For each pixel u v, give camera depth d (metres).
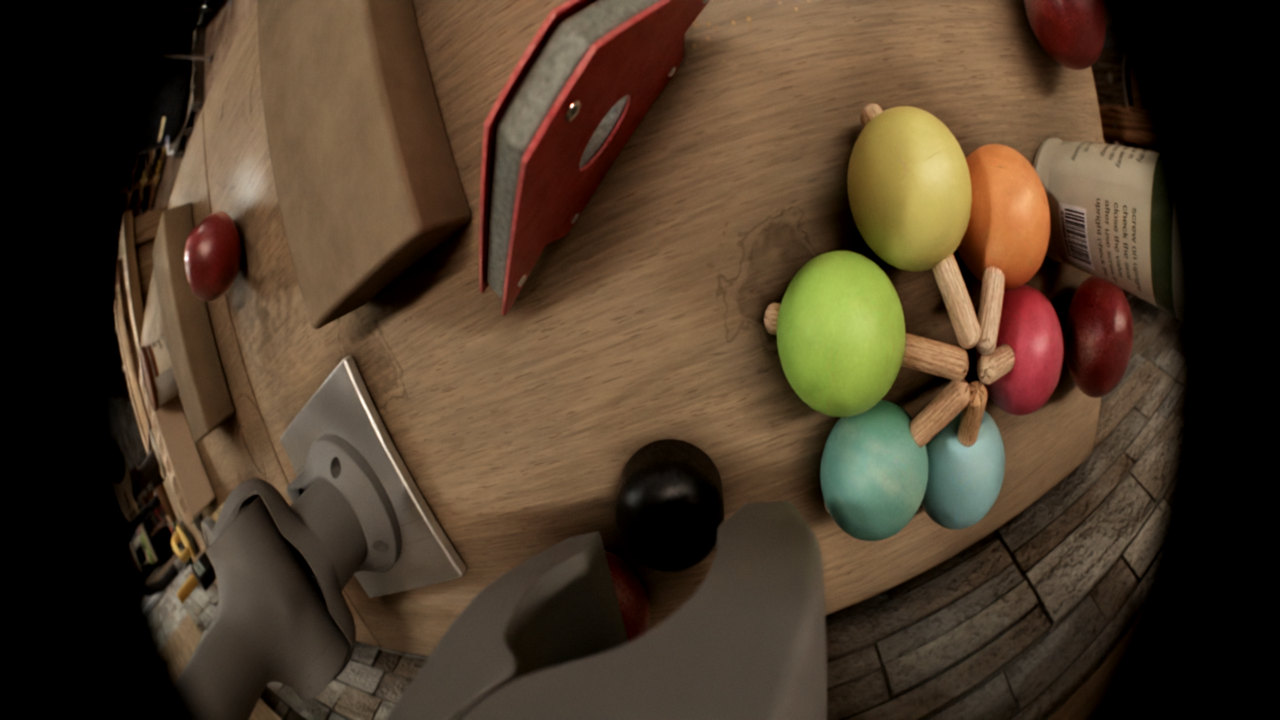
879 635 0.226
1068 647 0.114
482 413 0.227
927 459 0.157
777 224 0.181
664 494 0.189
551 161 0.104
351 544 0.217
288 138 0.140
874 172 0.129
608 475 0.229
